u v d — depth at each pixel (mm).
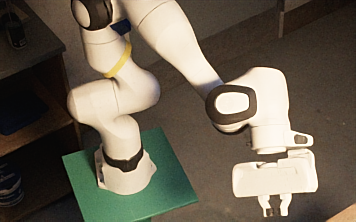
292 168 1453
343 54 3864
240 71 3813
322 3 4019
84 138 3532
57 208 3236
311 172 1437
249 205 3190
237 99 1467
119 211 2052
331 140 3434
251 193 1521
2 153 2803
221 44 3735
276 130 1466
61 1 2976
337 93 3657
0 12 2719
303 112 3575
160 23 1497
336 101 3617
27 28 2671
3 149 2810
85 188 2118
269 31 3899
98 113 1843
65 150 3290
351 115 3543
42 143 3385
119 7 1555
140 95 1847
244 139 3469
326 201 3183
